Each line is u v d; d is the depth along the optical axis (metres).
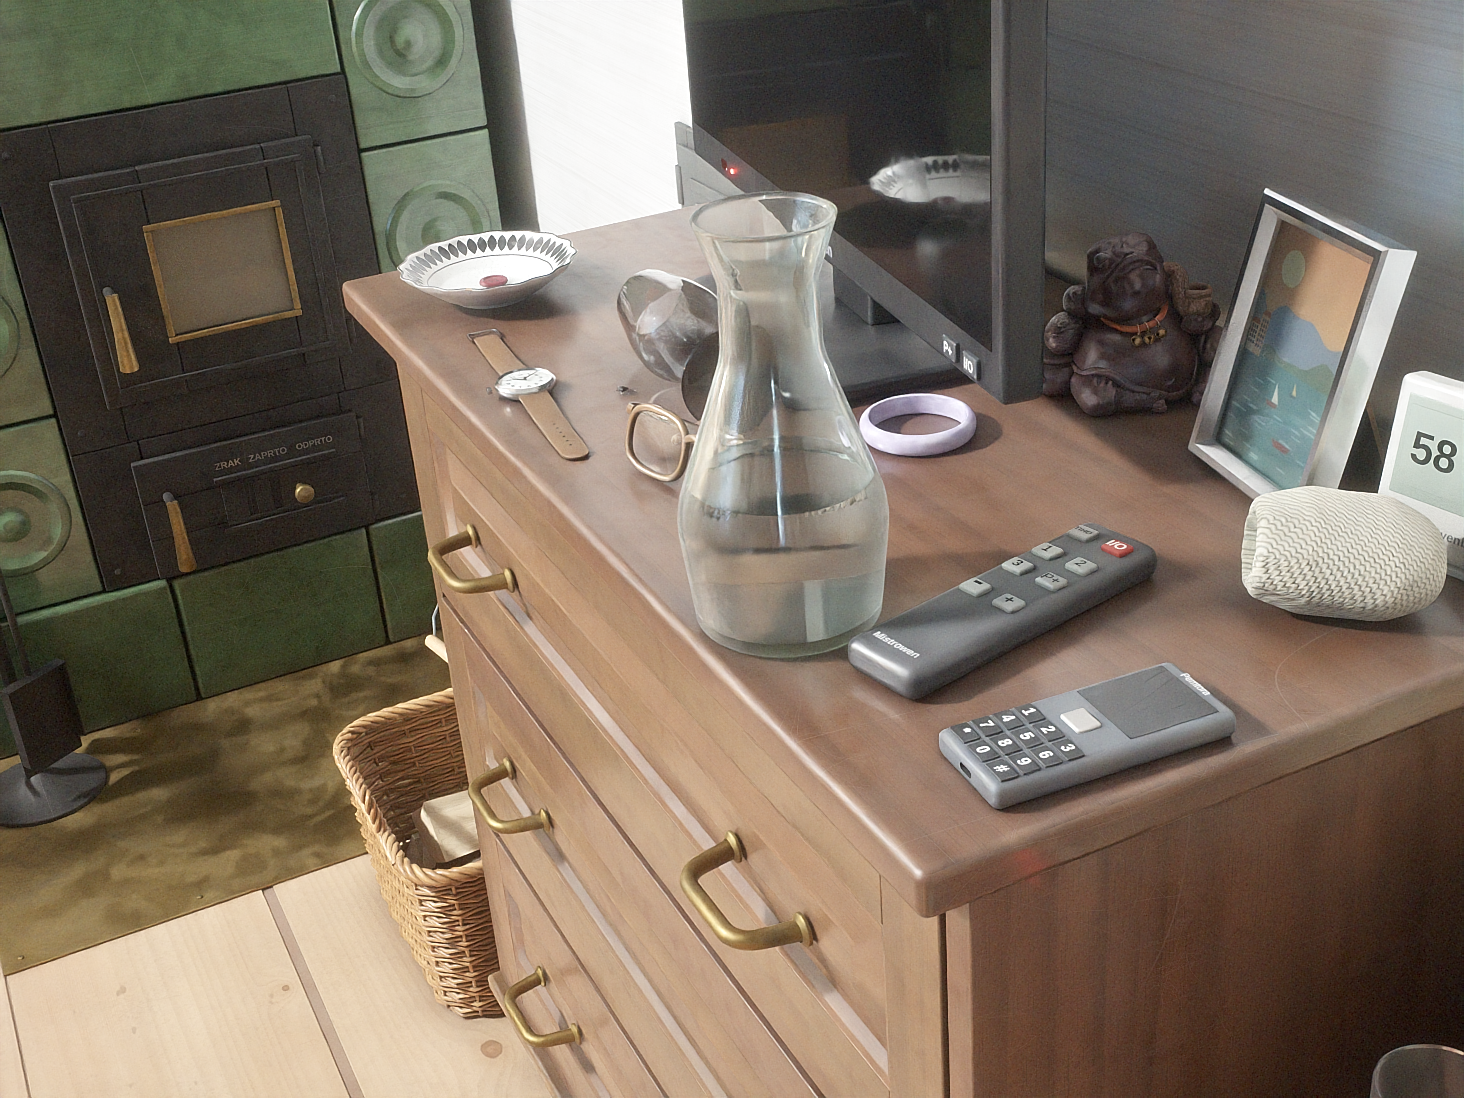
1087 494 0.991
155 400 2.214
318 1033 1.821
